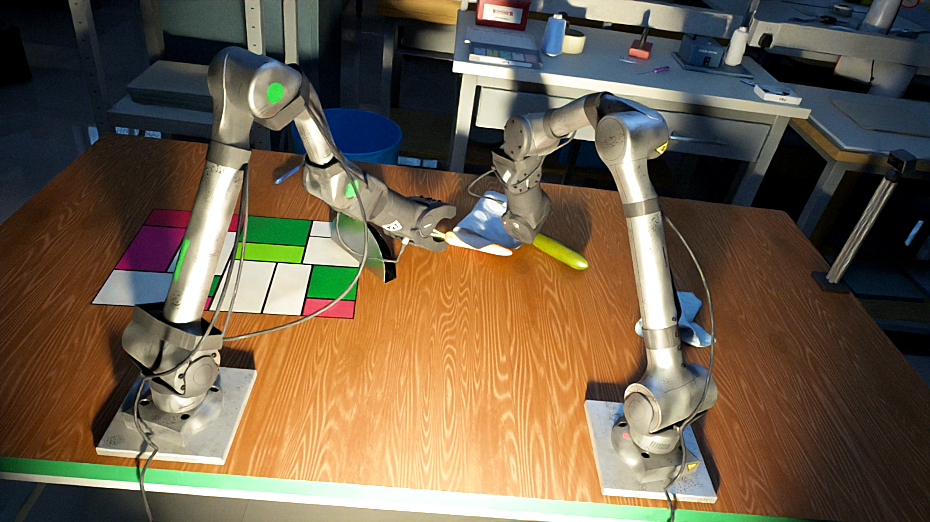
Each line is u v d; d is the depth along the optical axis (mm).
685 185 2406
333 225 1200
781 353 1122
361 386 930
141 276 1065
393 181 1452
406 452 845
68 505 1451
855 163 1823
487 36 1849
